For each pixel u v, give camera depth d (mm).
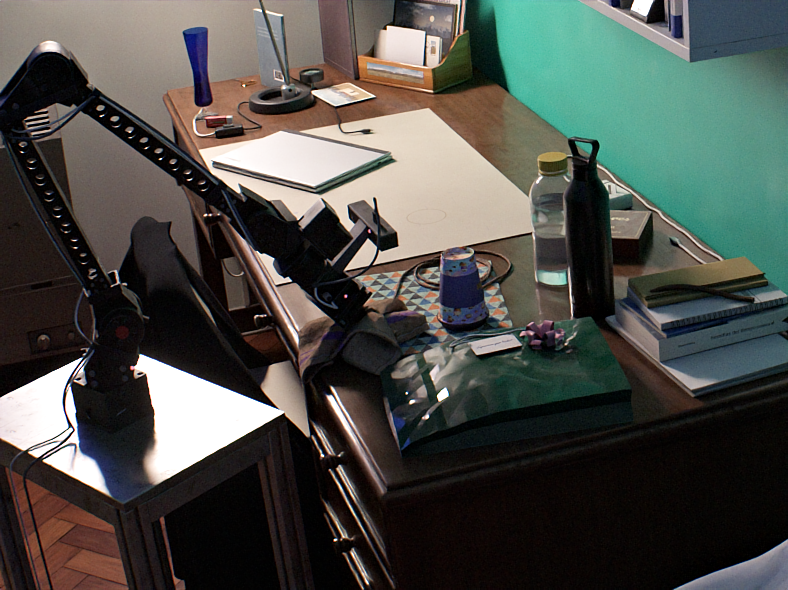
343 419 2302
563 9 3394
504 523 2233
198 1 3964
